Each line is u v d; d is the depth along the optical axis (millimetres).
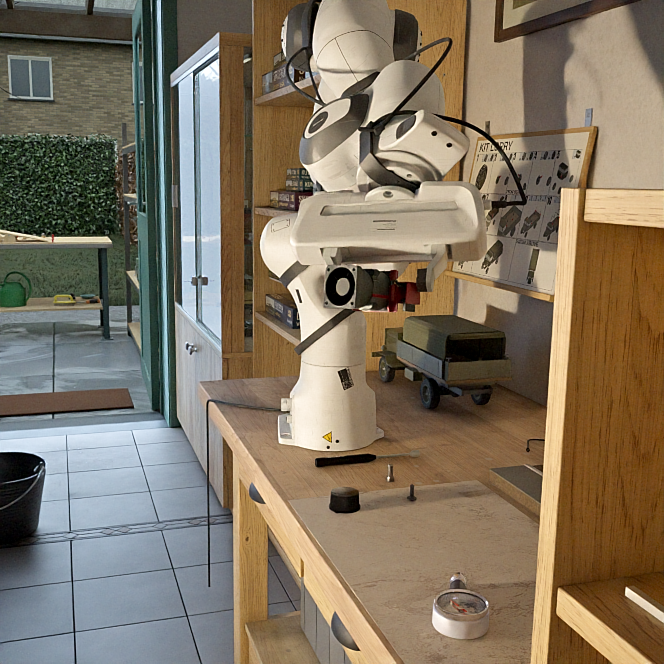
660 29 1332
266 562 1801
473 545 1032
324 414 1383
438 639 819
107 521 2959
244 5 3842
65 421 4157
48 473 3427
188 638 2215
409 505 1156
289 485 1227
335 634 1042
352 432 1391
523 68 1723
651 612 518
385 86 943
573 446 536
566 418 531
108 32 6649
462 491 1212
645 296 533
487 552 1013
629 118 1412
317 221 868
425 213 842
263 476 1268
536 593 570
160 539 2818
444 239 817
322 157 963
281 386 1813
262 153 2705
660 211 443
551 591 552
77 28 6574
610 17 1449
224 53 2655
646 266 529
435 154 862
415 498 1172
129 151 5664
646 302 534
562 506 542
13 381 4949
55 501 3133
